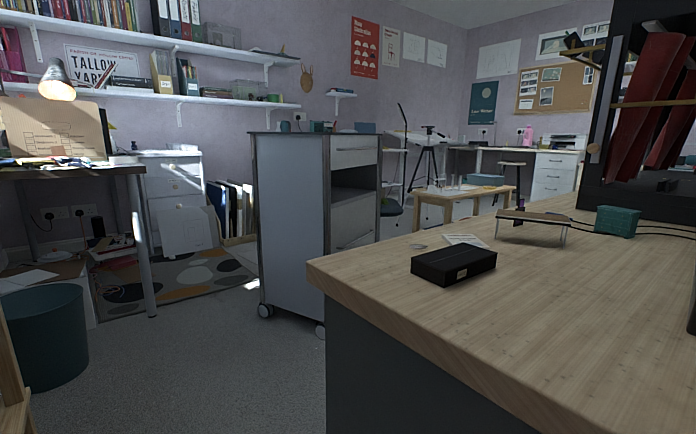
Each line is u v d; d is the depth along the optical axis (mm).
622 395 166
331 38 3462
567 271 319
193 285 1917
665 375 180
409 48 4186
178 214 2385
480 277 303
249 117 3086
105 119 1904
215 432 983
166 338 1430
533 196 3883
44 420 1016
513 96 4478
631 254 368
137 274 2043
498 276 305
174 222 2369
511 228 468
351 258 345
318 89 3486
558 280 299
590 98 3812
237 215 2616
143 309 1639
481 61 4745
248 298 1788
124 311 1619
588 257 357
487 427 207
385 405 286
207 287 1887
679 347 204
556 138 3769
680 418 152
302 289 1423
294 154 1290
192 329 1498
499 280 297
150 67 2531
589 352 199
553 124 4155
